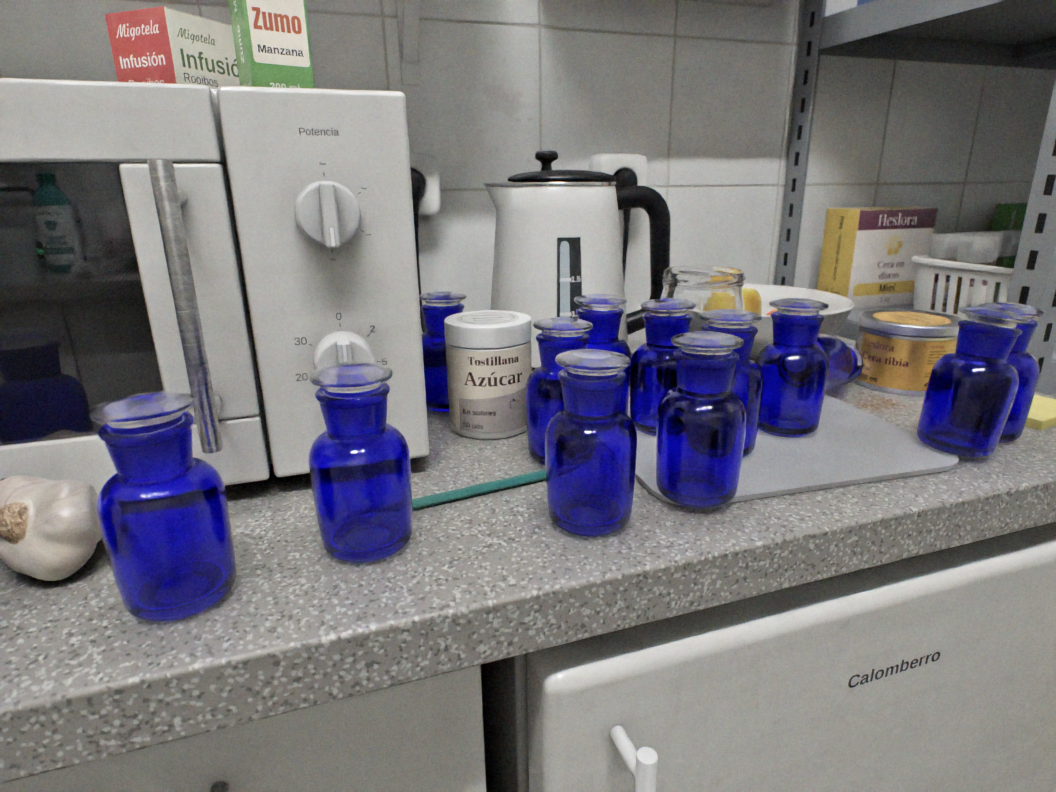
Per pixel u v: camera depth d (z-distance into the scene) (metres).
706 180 0.984
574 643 0.403
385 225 0.427
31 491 0.363
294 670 0.314
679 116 0.939
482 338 0.526
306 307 0.426
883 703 0.486
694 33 0.910
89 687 0.286
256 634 0.318
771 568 0.403
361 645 0.323
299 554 0.387
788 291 0.917
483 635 0.345
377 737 0.391
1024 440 0.543
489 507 0.441
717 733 0.433
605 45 0.874
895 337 0.649
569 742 0.390
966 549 0.501
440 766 0.414
